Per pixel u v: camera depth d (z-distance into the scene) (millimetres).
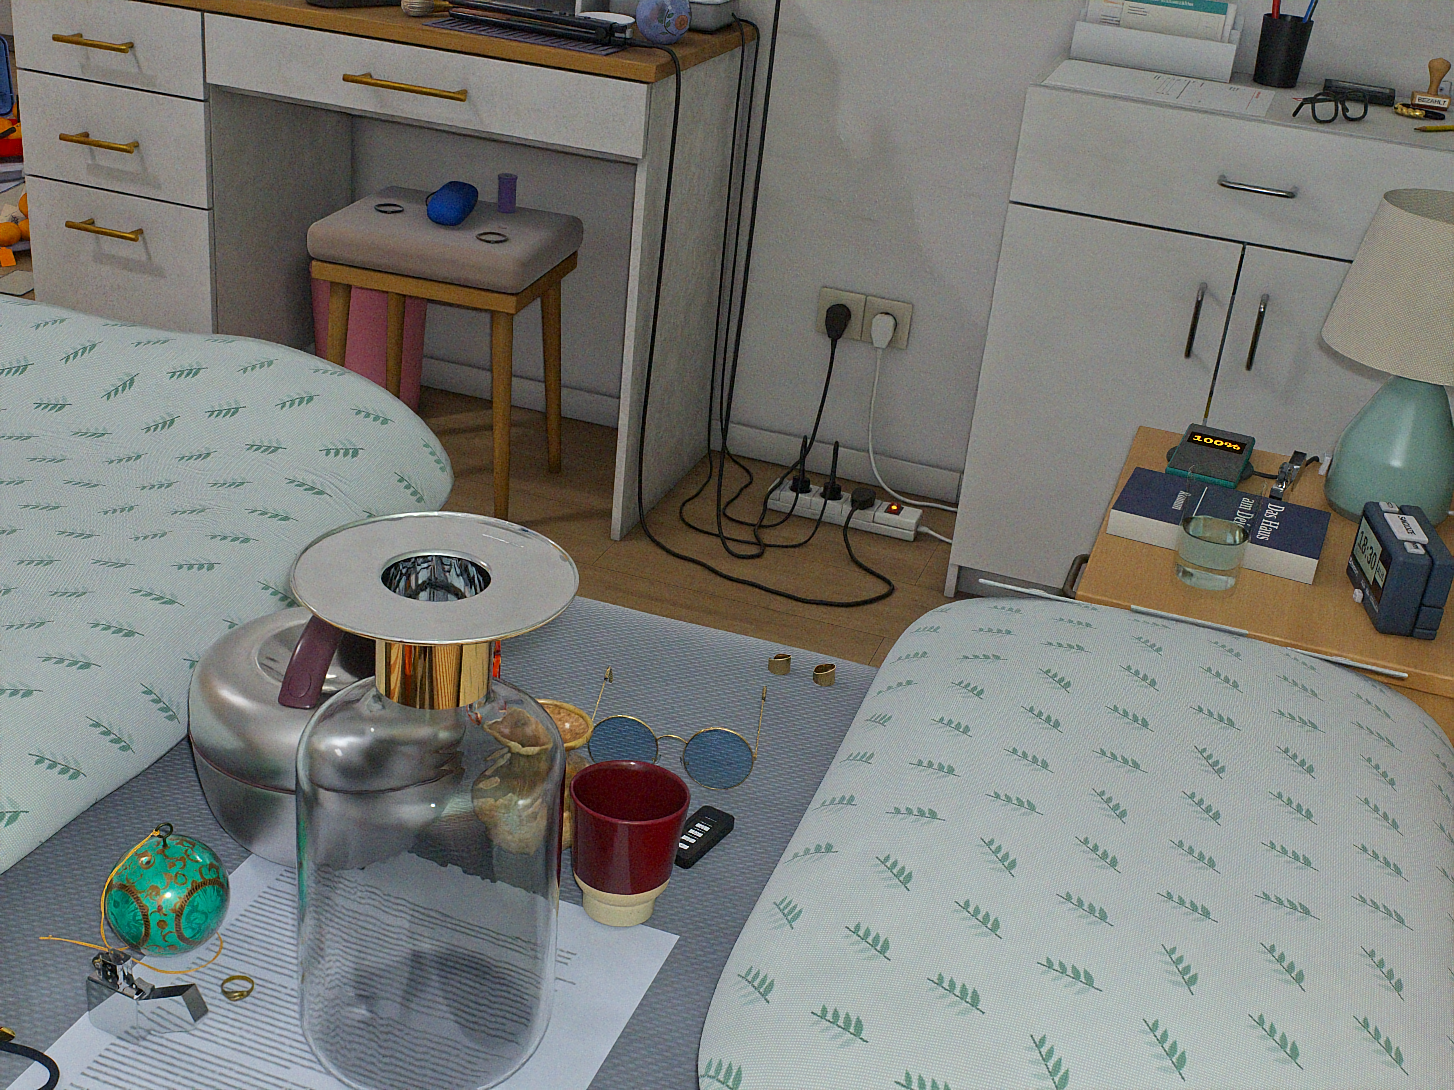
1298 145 2289
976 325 2938
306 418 1517
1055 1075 889
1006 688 1193
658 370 2800
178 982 1071
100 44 2696
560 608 896
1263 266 2364
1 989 1051
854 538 2898
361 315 3034
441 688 916
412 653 907
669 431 2927
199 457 1504
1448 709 1457
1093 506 2579
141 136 2788
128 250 2883
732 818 1269
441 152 3145
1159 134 2342
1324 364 2387
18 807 1096
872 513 2908
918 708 1185
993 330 2525
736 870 1229
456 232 2689
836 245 2966
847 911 989
